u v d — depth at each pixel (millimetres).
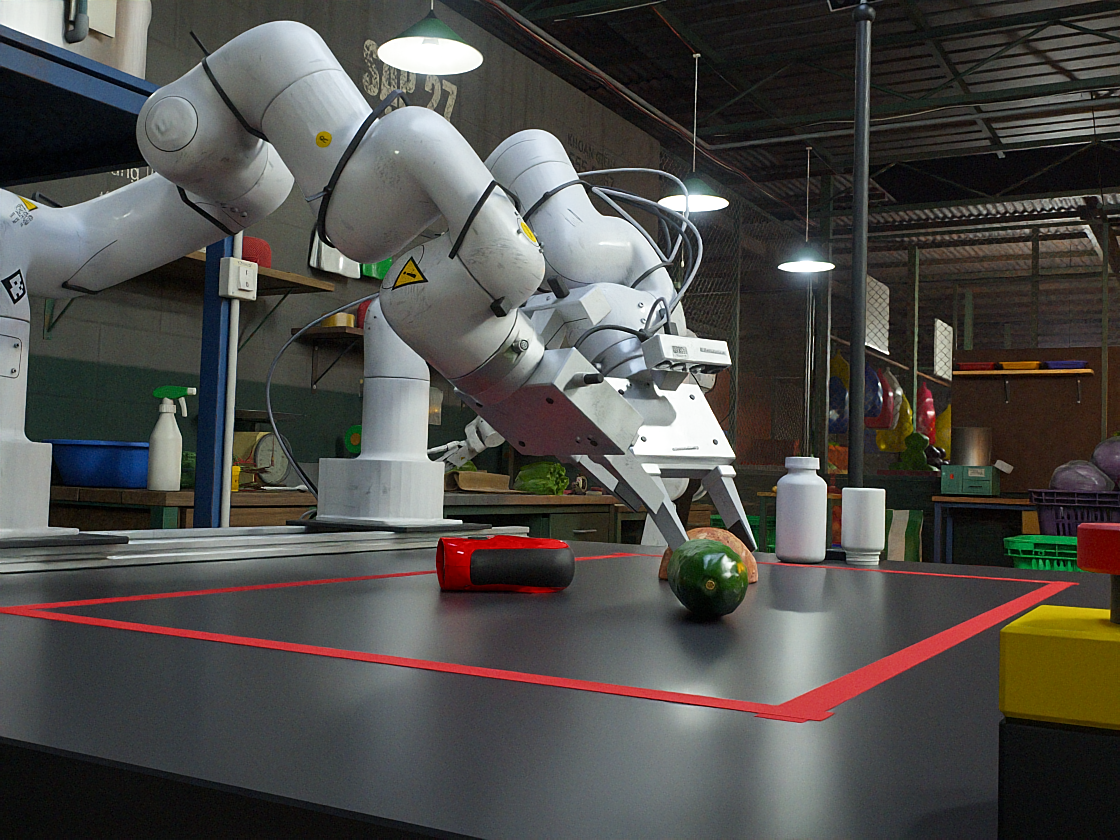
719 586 716
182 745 366
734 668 554
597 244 1181
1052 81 6792
